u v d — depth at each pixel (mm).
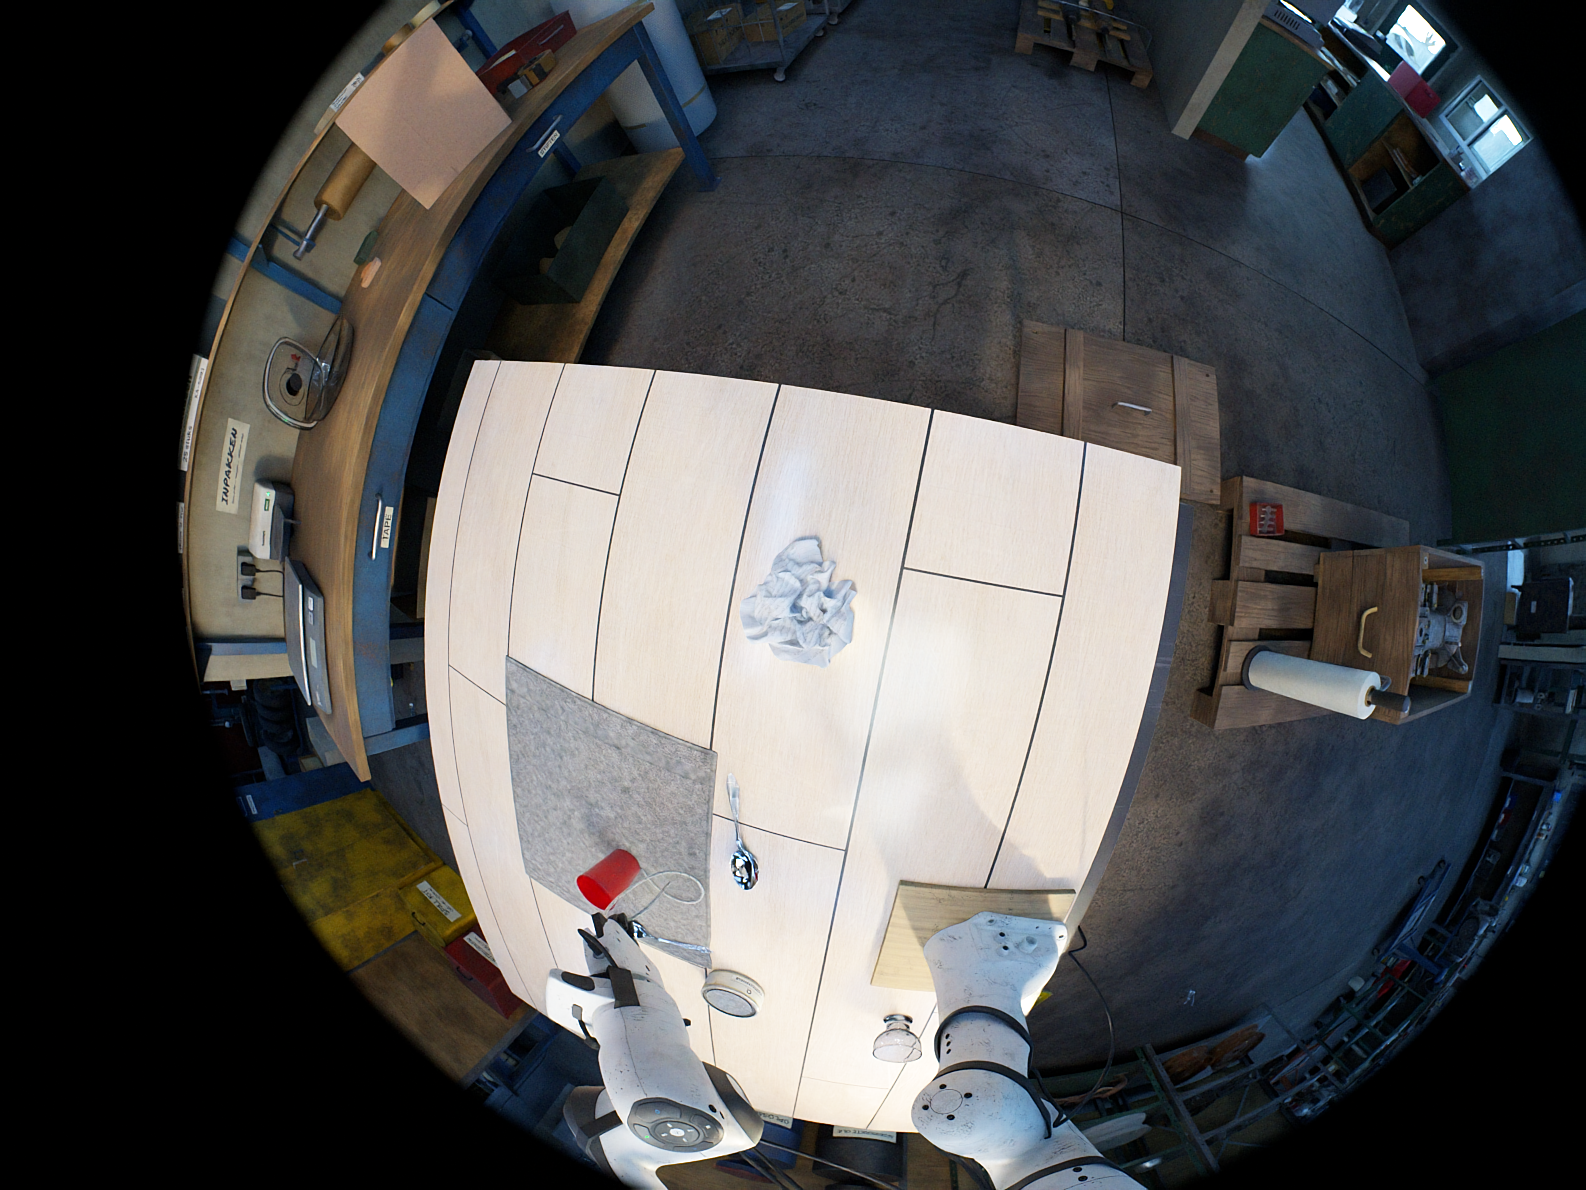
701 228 1411
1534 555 1232
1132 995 1019
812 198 1422
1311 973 913
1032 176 1441
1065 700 524
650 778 502
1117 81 1573
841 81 1534
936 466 559
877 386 1326
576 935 448
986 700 525
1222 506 1245
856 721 522
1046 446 563
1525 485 633
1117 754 514
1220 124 1353
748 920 476
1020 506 554
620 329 1360
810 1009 446
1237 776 1166
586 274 1116
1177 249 1408
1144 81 1515
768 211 1416
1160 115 1538
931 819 505
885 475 558
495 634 527
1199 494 1258
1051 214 1415
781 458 561
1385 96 768
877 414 567
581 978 160
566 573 541
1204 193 1460
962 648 533
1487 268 653
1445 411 1217
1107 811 503
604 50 557
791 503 554
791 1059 414
